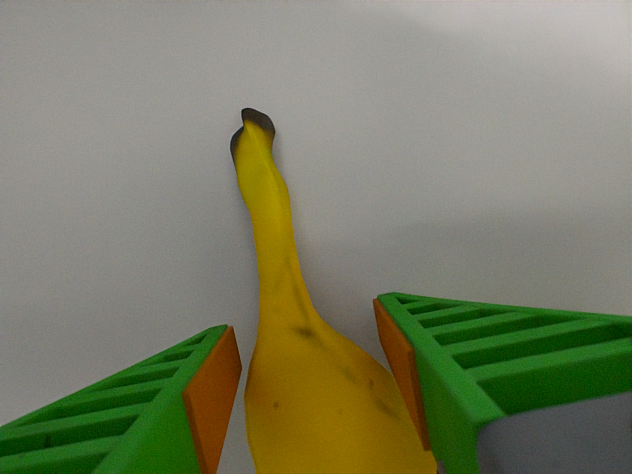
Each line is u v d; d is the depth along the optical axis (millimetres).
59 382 125
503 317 74
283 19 119
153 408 63
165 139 123
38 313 127
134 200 124
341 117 116
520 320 72
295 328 101
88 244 125
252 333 118
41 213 128
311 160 117
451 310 84
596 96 108
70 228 126
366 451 86
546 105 109
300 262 117
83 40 128
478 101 112
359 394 91
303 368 94
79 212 126
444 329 74
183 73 123
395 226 114
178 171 122
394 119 115
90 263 125
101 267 125
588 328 63
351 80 116
